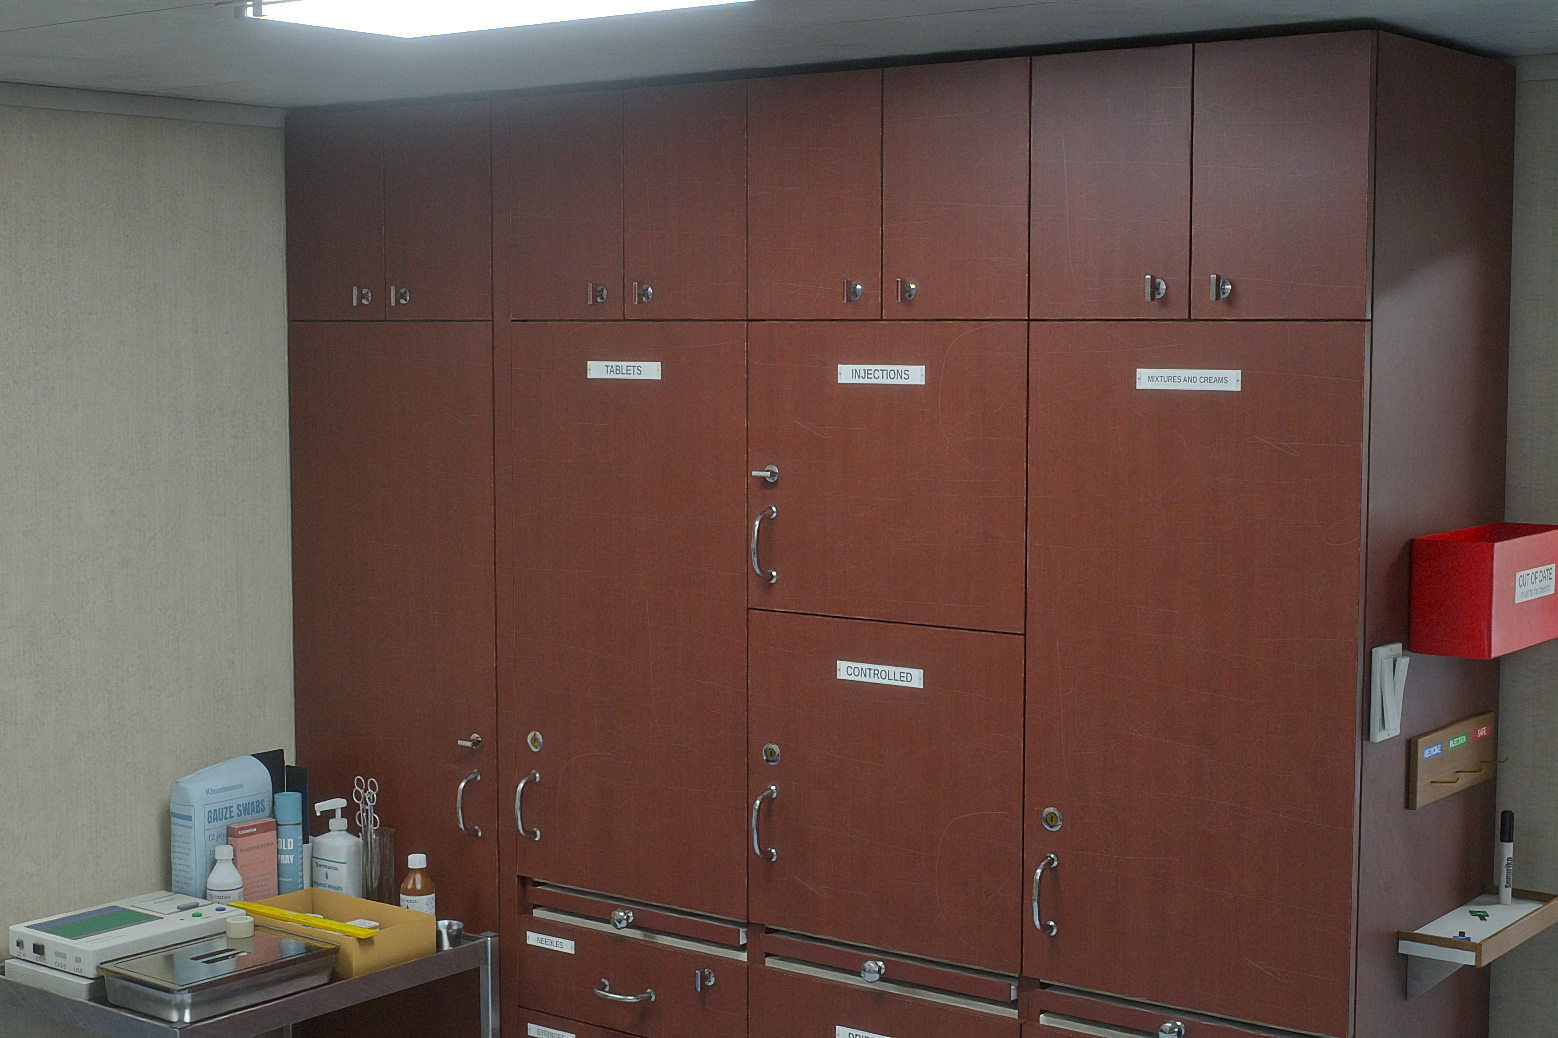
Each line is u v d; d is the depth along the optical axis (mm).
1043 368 3112
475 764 3826
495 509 3762
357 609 3974
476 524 3784
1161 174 2984
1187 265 2971
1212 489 2972
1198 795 3015
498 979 3781
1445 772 3088
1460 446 3100
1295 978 2949
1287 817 2940
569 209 3611
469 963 3736
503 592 3761
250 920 3608
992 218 3144
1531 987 3294
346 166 3913
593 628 3643
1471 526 3149
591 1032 3709
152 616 3847
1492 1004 3331
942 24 2892
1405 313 2925
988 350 3163
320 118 3944
